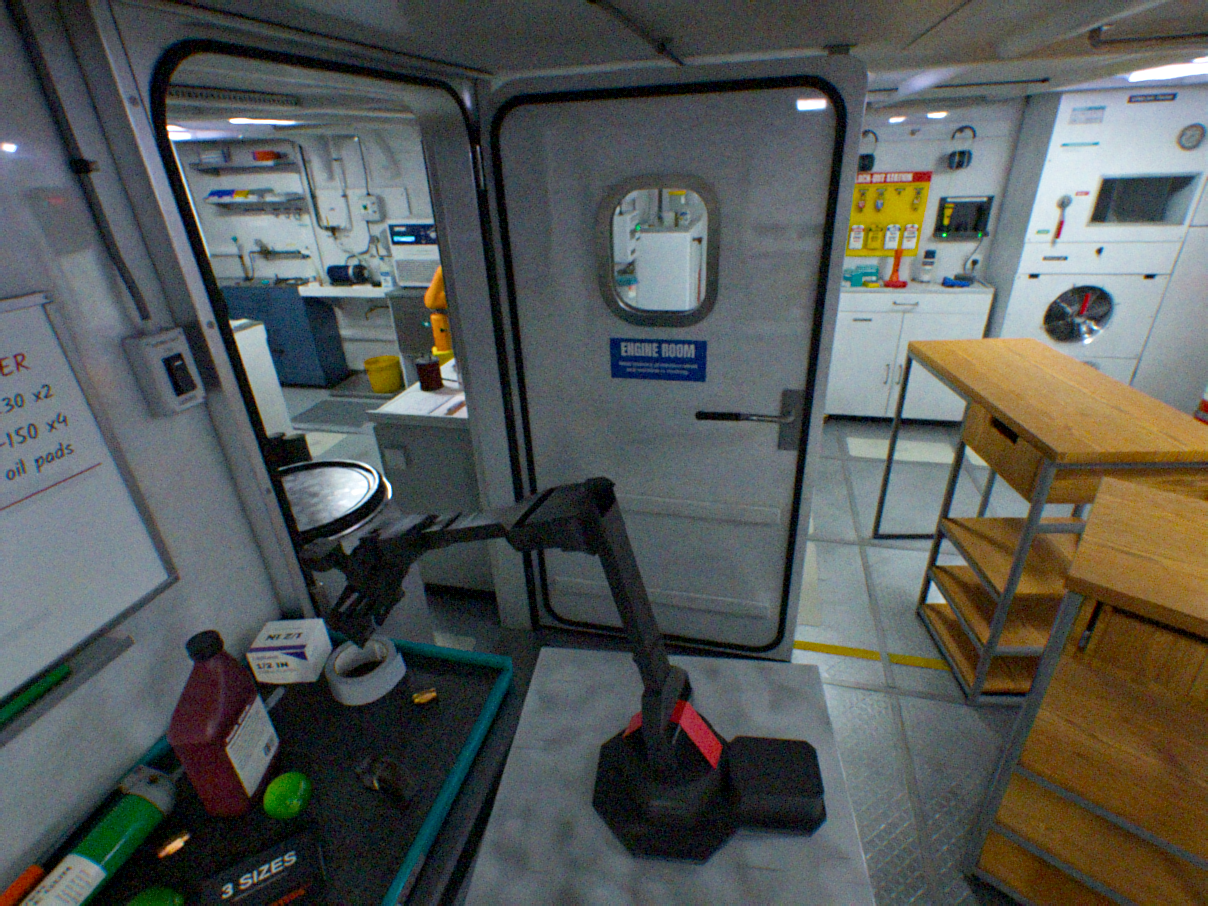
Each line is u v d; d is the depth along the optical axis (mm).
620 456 2051
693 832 751
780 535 2042
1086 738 1427
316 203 4753
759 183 1579
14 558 701
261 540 1049
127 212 804
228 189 4881
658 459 2021
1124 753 1389
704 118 1542
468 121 1648
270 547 1052
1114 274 3331
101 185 770
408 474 2449
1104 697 1527
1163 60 1865
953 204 3756
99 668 747
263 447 1042
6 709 677
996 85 2890
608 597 2351
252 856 758
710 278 1709
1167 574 1165
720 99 1516
